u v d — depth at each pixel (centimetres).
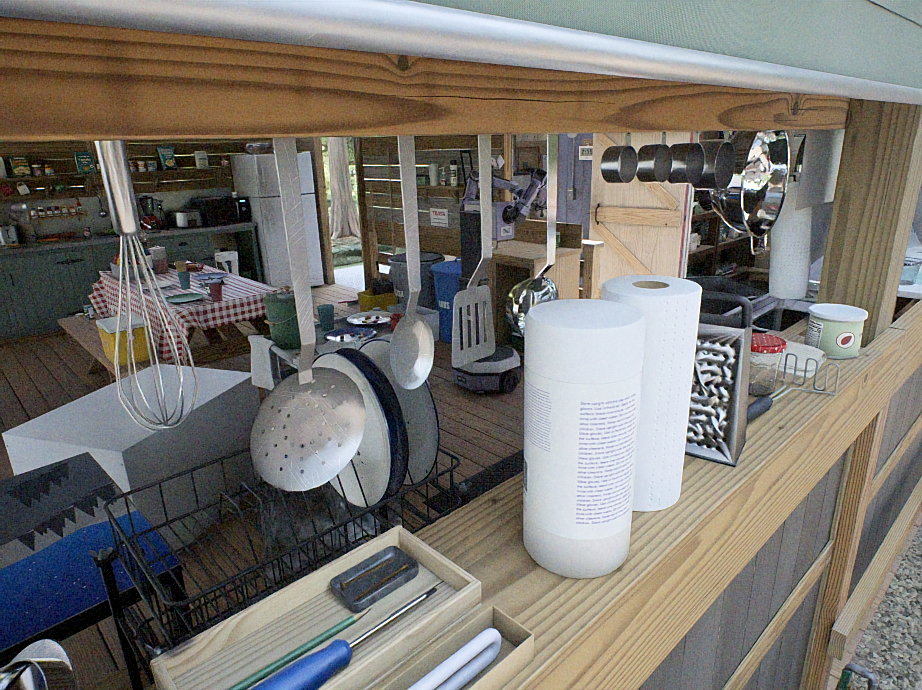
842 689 166.8
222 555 266.1
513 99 61.7
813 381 111.9
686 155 96.0
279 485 58.1
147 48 38.3
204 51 40.6
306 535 224.5
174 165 671.1
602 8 39.7
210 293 418.2
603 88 71.7
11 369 507.6
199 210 676.9
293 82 45.3
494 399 419.7
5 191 571.7
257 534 279.9
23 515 166.2
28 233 593.8
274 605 57.5
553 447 59.1
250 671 52.4
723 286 384.6
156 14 21.5
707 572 81.6
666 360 67.8
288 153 50.1
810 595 158.6
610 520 61.0
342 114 48.7
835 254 143.1
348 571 62.7
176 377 310.4
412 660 53.8
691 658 100.6
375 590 61.4
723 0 50.3
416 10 28.7
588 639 60.5
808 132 131.1
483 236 68.1
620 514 61.5
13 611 131.1
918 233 211.7
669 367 68.1
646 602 69.0
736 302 80.7
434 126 55.4
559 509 60.8
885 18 80.8
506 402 414.4
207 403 279.3
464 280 413.6
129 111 38.3
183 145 691.0
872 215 135.8
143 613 234.0
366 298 611.9
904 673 198.8
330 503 212.9
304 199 728.4
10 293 560.8
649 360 67.8
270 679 48.2
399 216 632.7
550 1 36.2
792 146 703.2
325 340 289.8
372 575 63.5
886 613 223.2
